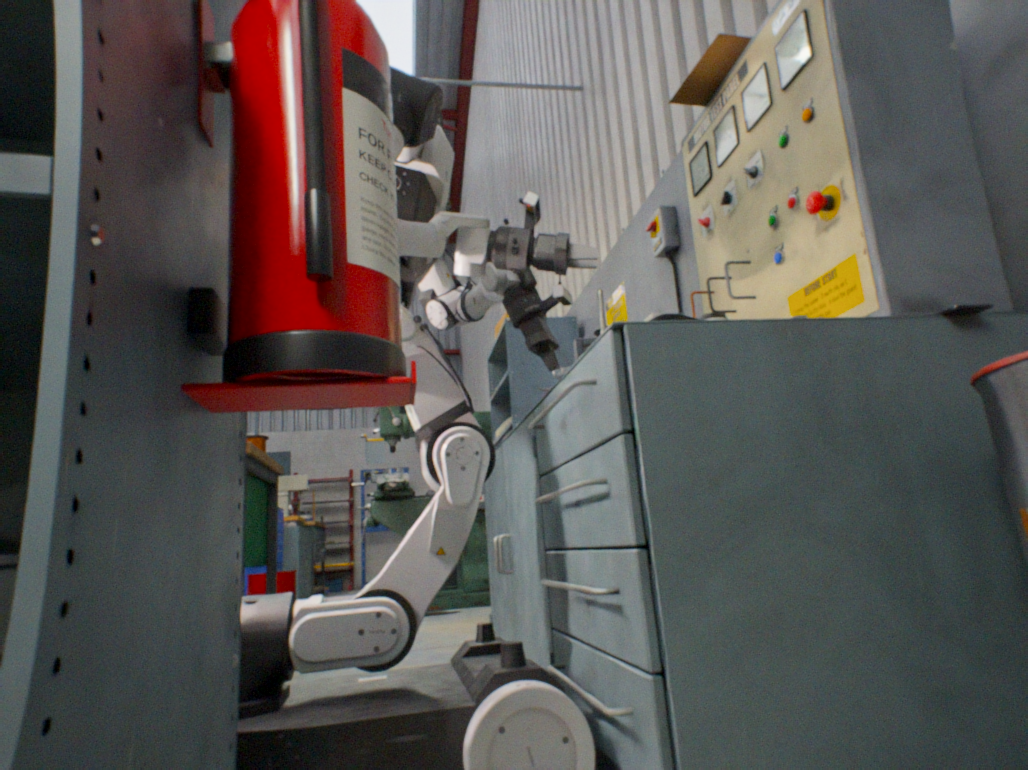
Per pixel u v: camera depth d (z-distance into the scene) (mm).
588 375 1114
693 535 931
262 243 550
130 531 433
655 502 933
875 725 913
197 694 569
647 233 2971
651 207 2920
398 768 1061
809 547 955
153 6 524
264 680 1197
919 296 1096
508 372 3855
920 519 994
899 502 995
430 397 1384
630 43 3208
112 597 406
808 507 969
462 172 10211
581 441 1170
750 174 1426
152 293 485
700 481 951
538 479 1545
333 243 554
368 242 574
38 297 503
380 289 576
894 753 909
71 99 389
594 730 1160
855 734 905
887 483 999
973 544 998
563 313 4607
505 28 6373
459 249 1380
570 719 1063
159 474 487
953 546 992
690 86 1593
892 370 1045
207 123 631
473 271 1381
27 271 461
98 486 389
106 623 398
